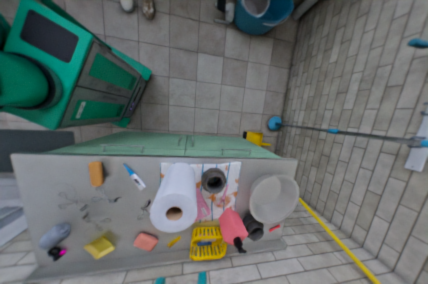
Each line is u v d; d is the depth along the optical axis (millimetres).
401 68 685
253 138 1557
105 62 614
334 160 981
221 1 1099
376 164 761
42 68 455
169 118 1338
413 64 648
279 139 1592
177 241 650
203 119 1404
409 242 637
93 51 531
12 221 791
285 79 1479
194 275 593
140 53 1176
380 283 589
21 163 471
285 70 1457
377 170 756
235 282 581
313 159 1146
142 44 1164
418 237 613
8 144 1135
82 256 587
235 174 640
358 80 860
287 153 1452
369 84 806
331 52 1037
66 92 515
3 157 1148
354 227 847
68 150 602
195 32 1220
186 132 1400
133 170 549
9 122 1108
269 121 1503
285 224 931
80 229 560
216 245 696
